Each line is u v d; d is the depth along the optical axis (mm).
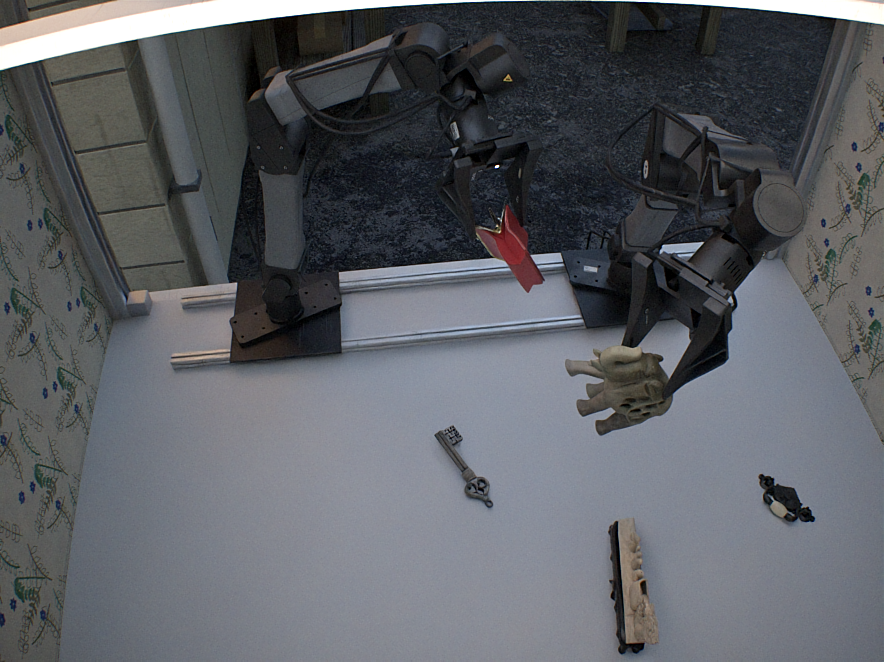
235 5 355
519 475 1060
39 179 973
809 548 957
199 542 976
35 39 342
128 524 989
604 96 3237
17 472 832
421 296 1312
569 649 876
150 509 1009
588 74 3385
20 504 825
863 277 1110
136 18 348
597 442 1098
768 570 938
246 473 1058
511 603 923
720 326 635
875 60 975
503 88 838
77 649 846
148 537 977
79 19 353
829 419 1116
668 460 1073
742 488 1034
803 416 1122
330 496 1035
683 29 3834
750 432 1104
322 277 1309
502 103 3173
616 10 3378
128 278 1888
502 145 822
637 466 1067
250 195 2717
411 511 1020
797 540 968
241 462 1071
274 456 1080
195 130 2049
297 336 1212
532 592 933
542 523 1005
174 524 994
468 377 1186
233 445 1092
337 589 935
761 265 1375
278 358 1184
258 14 362
